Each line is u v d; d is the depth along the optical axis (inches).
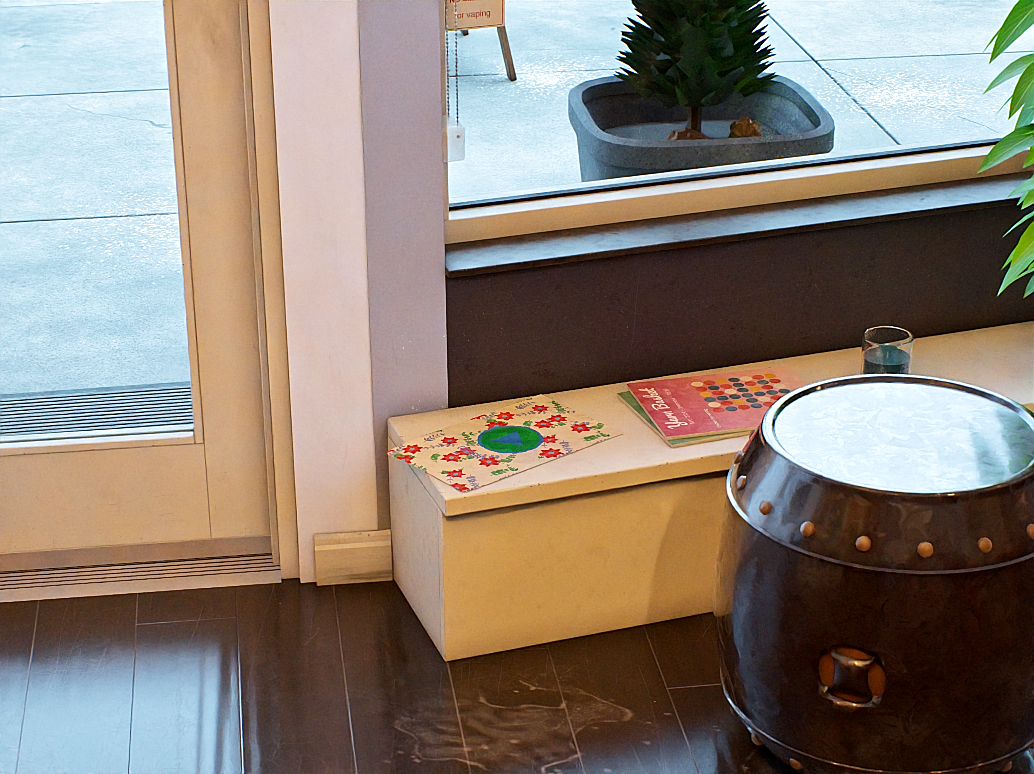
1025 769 114.07
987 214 138.75
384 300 126.75
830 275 136.52
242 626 128.65
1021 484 104.61
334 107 121.60
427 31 121.21
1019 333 141.02
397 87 121.90
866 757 107.50
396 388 129.26
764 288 135.24
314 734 117.80
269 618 129.51
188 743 117.06
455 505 119.93
